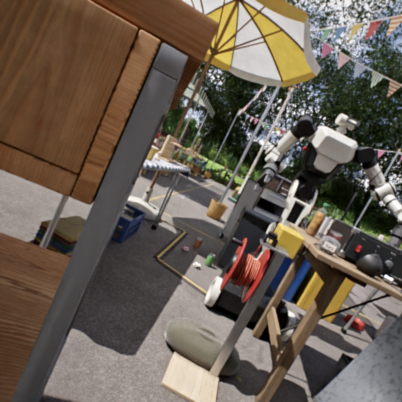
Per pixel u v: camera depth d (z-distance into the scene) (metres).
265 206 3.784
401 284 1.221
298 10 2.032
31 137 0.224
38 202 2.148
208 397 1.126
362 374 0.757
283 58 3.106
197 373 1.222
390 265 1.195
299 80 3.036
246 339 1.698
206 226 3.988
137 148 0.242
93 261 0.260
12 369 0.409
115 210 0.252
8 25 0.203
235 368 1.274
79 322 1.207
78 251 0.255
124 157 0.242
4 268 0.599
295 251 1.129
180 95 0.447
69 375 0.959
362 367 0.753
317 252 1.085
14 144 0.223
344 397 0.769
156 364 1.187
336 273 1.116
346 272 1.062
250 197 3.425
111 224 0.255
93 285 1.500
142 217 2.457
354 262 1.239
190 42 0.229
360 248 1.216
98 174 0.242
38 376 0.280
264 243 1.038
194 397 1.094
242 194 3.593
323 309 1.137
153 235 2.653
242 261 1.158
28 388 0.281
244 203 3.488
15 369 0.411
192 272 2.268
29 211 1.943
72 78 0.219
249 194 3.464
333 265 1.066
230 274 1.089
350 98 12.682
